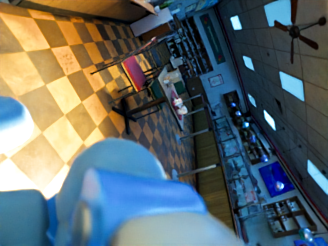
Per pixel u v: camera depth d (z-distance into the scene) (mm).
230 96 10499
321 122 3247
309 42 2140
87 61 1972
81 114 1614
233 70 9857
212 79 10216
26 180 909
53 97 1332
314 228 3995
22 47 1154
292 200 4942
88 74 1920
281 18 3326
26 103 1072
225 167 5620
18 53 1110
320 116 3221
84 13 2025
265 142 8005
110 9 2391
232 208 3782
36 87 1190
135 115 2779
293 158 5530
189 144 5949
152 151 2917
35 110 1129
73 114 1508
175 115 1988
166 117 4423
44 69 1311
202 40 8878
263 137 8372
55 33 1547
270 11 3636
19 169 893
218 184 4579
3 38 1037
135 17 3711
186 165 4650
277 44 4014
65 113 1415
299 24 2850
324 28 2343
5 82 969
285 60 3936
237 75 9964
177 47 9563
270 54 4692
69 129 1404
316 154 3827
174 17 5229
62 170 1191
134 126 2617
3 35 1044
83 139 1531
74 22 1914
